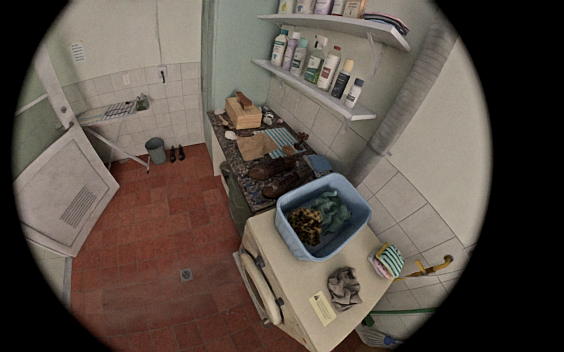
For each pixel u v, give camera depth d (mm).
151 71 1343
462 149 284
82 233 956
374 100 594
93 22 729
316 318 339
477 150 233
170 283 977
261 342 730
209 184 1811
